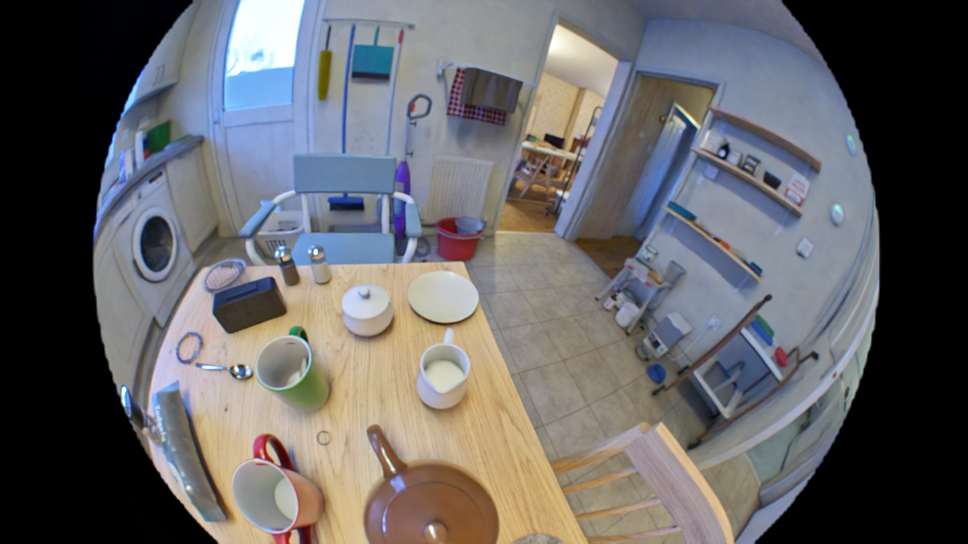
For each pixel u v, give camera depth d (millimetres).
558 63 3840
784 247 729
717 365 1026
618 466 782
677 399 1126
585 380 1186
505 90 1220
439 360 319
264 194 1314
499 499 211
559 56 3377
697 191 1271
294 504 129
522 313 1529
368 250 697
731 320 1052
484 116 1382
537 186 4315
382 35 994
